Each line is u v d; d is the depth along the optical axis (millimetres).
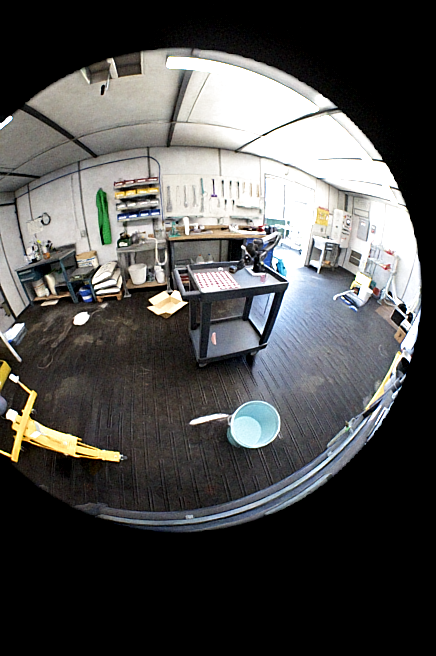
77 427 767
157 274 2525
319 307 1890
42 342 1553
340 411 592
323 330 1475
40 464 346
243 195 2427
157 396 1100
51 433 404
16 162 824
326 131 565
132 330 1819
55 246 2392
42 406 832
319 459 318
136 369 1339
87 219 2300
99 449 649
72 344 1581
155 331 1796
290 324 1687
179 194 2327
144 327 1863
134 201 2272
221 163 2126
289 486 242
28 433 340
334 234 2867
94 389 1113
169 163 2059
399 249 1077
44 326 1840
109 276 2248
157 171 2106
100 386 1149
